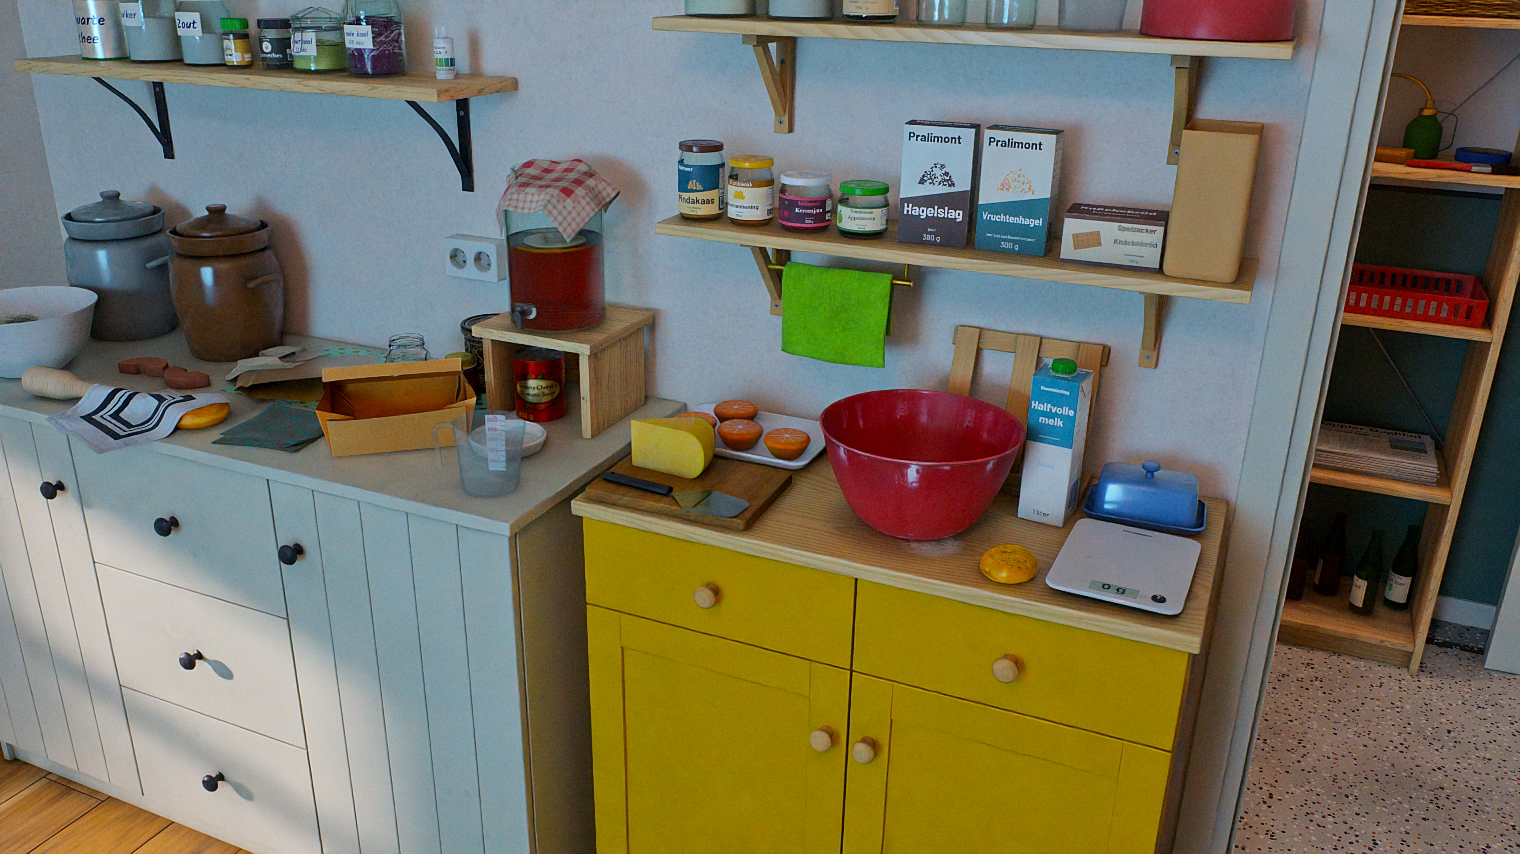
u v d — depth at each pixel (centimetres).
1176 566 157.8
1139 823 158.0
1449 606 319.7
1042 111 175.4
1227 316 174.2
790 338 187.1
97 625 222.9
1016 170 165.5
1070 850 164.8
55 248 271.7
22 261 265.0
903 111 183.8
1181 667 148.3
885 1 164.4
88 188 263.8
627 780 195.4
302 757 210.3
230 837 233.7
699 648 179.0
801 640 170.8
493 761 190.1
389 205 230.8
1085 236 162.6
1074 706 156.3
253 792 219.9
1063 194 178.1
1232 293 153.3
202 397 204.7
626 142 205.2
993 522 173.3
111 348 240.5
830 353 184.9
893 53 181.5
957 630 159.7
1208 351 176.9
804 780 180.1
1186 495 168.9
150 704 224.3
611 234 212.5
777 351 206.6
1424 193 291.5
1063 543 167.4
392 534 182.5
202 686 215.6
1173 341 178.5
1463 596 318.7
